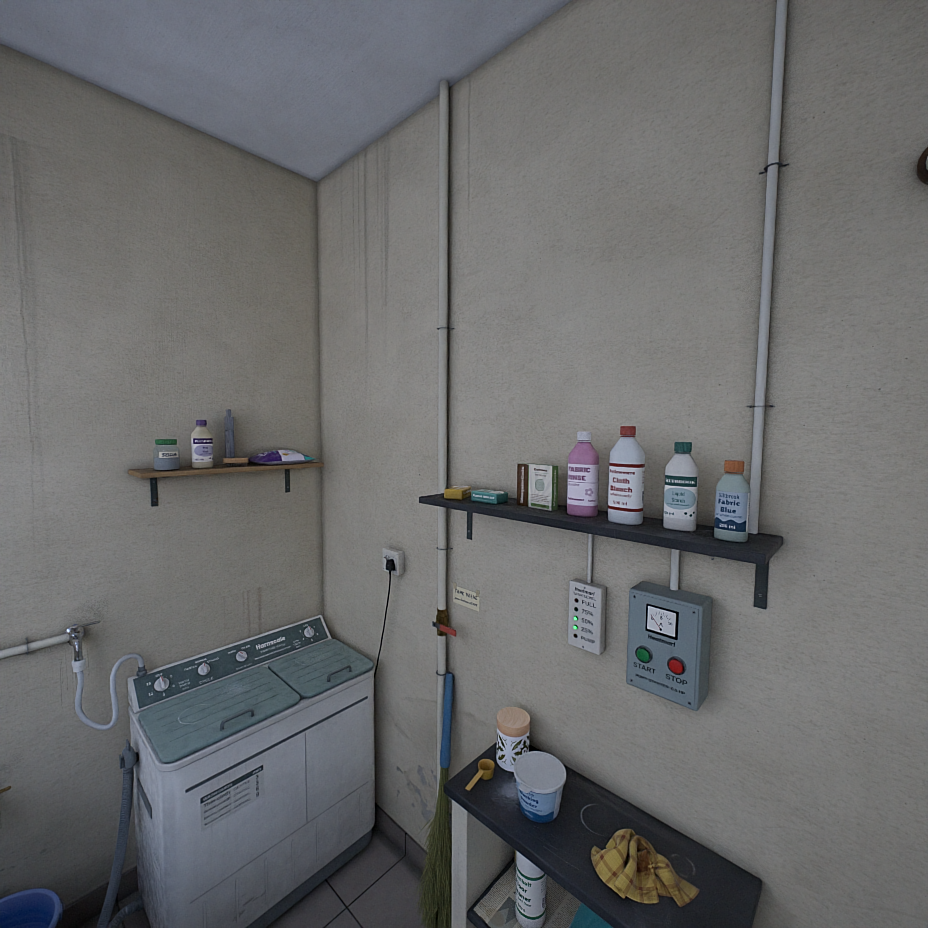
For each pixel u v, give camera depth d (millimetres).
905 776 859
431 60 1451
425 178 1670
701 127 1042
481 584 1578
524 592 1452
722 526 925
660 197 1110
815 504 932
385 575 1958
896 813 870
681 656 1044
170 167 1741
